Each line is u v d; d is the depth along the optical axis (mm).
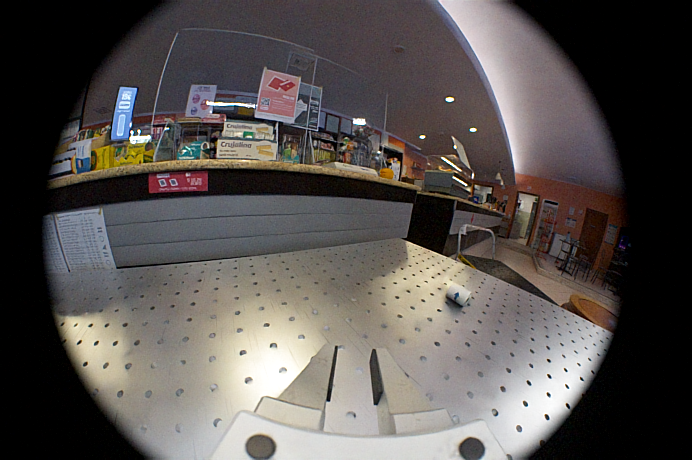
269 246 683
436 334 264
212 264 433
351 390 167
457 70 936
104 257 286
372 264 567
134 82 660
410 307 354
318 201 739
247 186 557
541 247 2710
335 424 120
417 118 2300
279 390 155
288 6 507
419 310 338
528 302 316
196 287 317
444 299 377
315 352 226
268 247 682
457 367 185
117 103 252
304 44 956
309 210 730
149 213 385
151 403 69
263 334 243
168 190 402
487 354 194
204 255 544
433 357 213
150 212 387
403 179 4139
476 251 2491
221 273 398
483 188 7737
